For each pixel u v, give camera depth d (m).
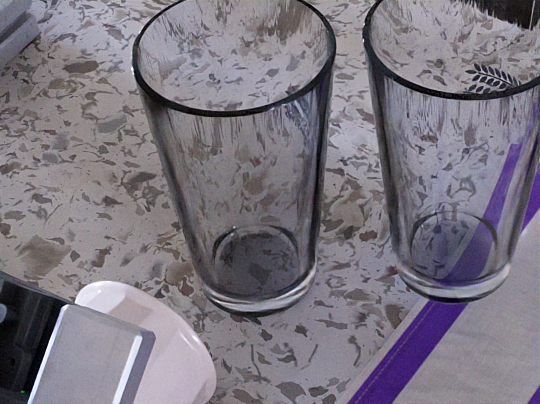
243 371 0.603
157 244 0.664
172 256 0.658
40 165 0.713
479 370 0.592
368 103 0.731
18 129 0.736
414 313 0.619
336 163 0.698
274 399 0.590
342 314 0.623
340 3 0.800
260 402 0.589
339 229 0.663
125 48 0.782
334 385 0.593
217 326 0.623
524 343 0.602
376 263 0.645
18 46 0.782
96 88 0.757
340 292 0.633
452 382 0.589
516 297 0.622
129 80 0.760
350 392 0.589
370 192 0.681
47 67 0.775
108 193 0.693
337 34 0.778
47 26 0.804
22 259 0.663
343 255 0.650
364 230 0.661
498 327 0.610
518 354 0.597
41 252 0.666
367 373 0.596
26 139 0.729
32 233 0.676
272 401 0.589
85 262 0.659
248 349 0.612
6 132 0.735
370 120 0.721
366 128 0.716
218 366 0.606
